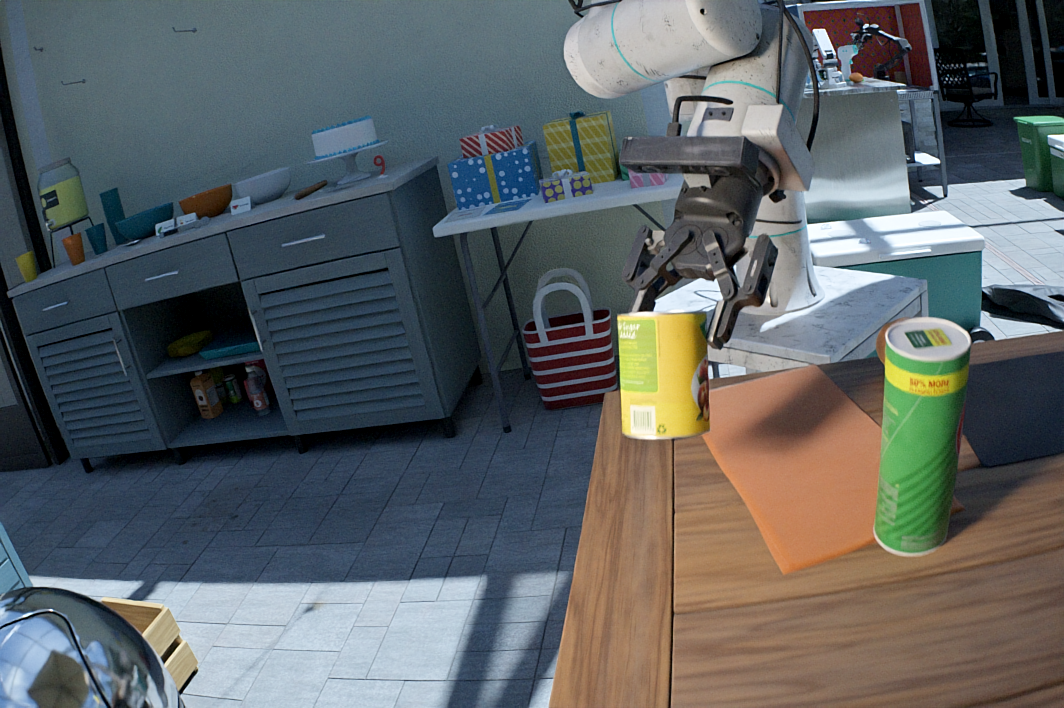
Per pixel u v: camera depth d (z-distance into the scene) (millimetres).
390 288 2504
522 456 2499
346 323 2575
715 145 626
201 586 2110
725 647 533
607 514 732
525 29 2664
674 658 535
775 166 686
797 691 474
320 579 2054
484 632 1732
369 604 1910
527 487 2312
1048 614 455
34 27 2866
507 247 3010
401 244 2453
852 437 754
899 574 551
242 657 1772
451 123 2845
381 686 1611
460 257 3053
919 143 5267
